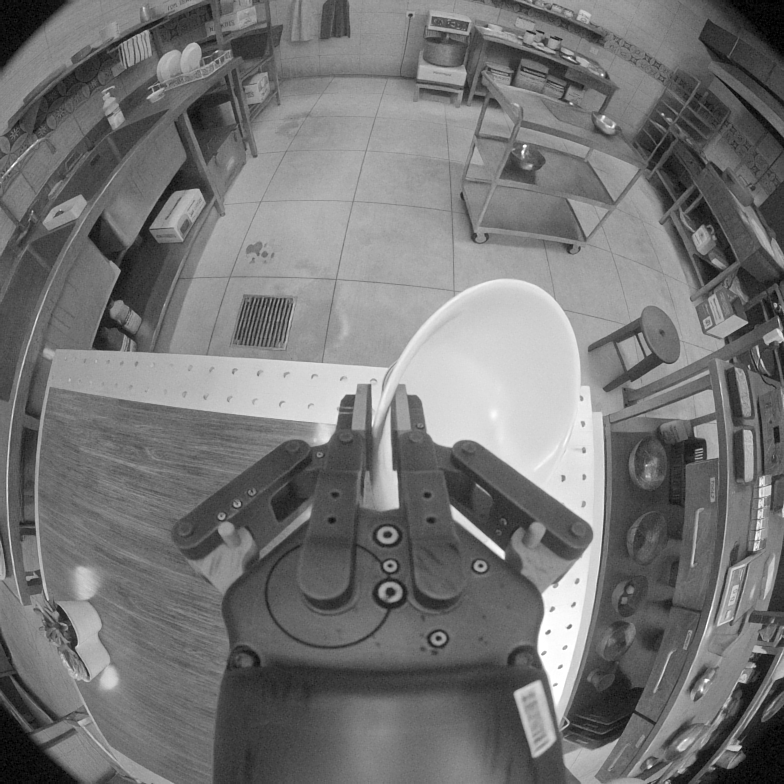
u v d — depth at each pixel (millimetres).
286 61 2162
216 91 1327
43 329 548
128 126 828
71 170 699
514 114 921
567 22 1302
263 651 52
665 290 1864
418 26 1784
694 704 309
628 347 1666
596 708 805
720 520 553
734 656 357
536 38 1578
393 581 71
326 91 2280
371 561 77
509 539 99
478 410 238
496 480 102
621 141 1056
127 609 384
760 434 620
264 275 1595
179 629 395
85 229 637
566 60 1538
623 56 1427
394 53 2163
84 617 306
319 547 71
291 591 67
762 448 606
